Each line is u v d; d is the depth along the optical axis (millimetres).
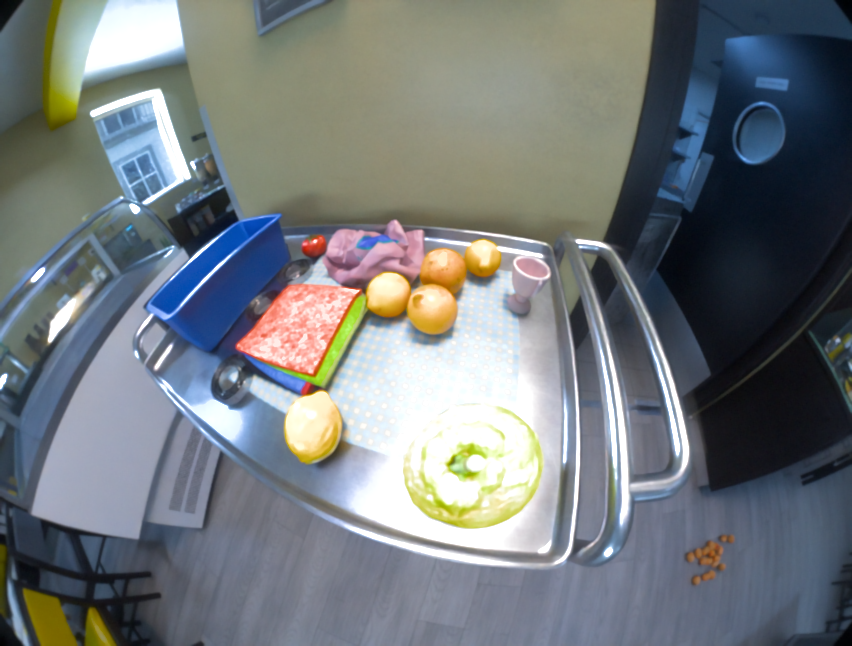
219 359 301
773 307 305
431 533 165
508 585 548
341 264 428
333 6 170
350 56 258
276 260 434
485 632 408
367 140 400
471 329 324
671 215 749
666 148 226
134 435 395
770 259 305
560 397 249
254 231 450
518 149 352
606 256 311
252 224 437
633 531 575
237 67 247
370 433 234
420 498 116
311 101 335
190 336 266
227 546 572
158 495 422
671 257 1012
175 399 229
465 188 443
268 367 268
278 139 409
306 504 158
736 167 377
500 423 131
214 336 310
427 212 507
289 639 323
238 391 248
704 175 605
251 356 273
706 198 635
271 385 272
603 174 325
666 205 692
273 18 167
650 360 184
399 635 412
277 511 754
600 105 234
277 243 423
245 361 269
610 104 225
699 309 765
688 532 450
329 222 584
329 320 301
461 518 112
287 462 207
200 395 254
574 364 246
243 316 366
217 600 352
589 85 216
